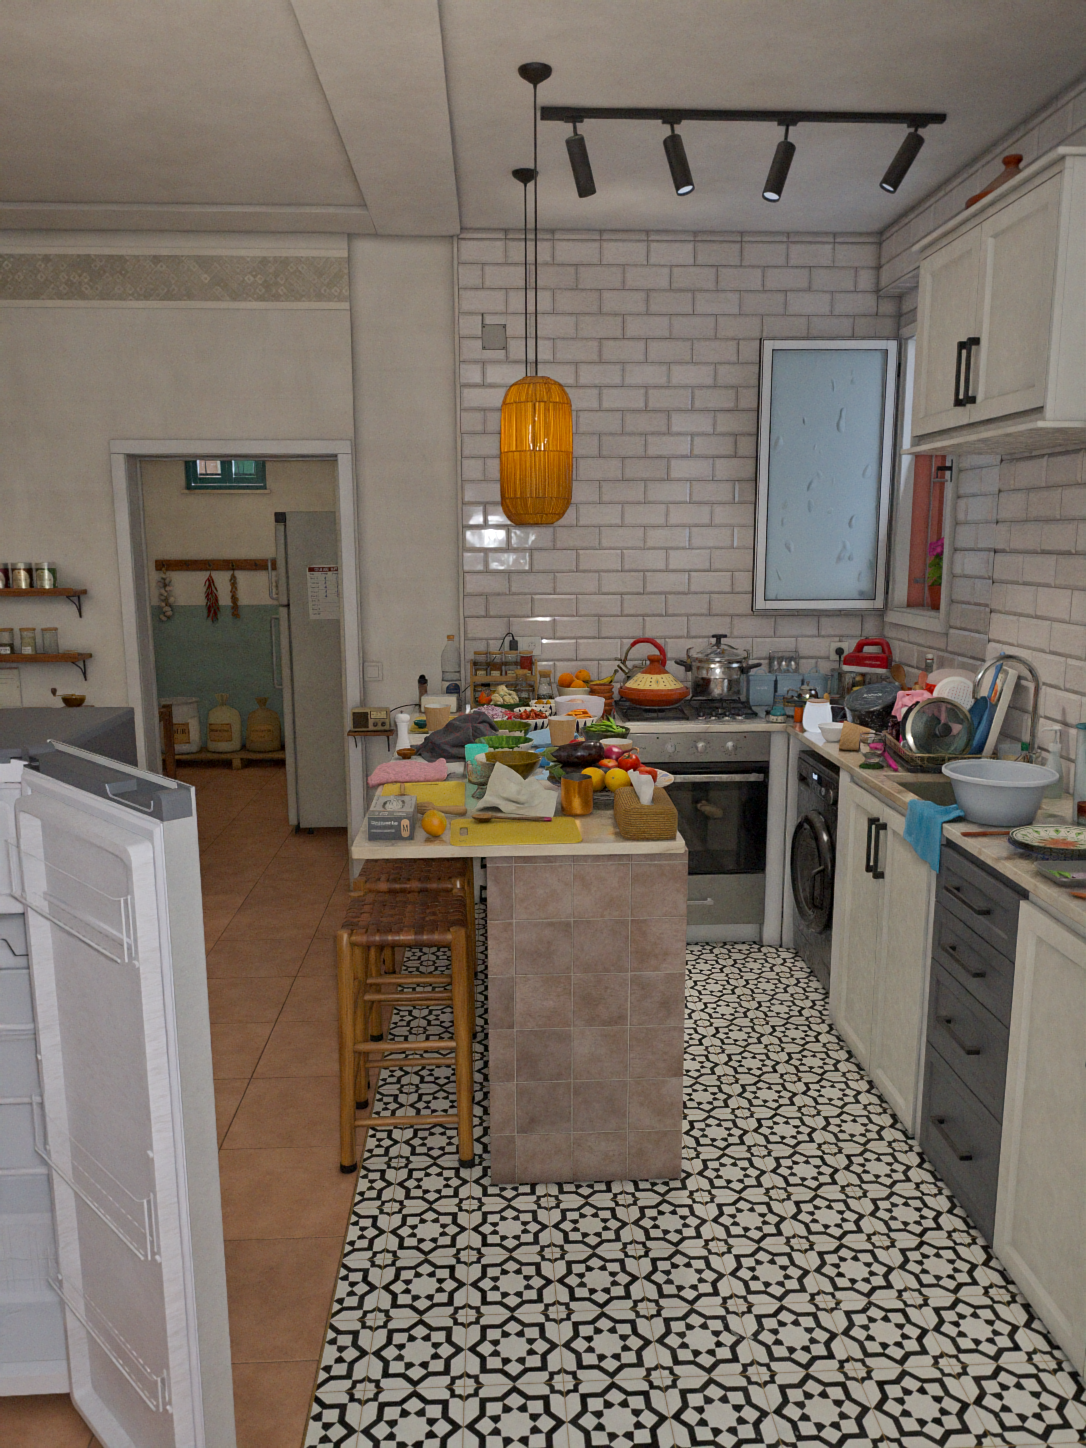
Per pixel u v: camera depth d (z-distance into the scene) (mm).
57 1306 2303
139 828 1538
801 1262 2550
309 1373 2217
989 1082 2583
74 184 3942
